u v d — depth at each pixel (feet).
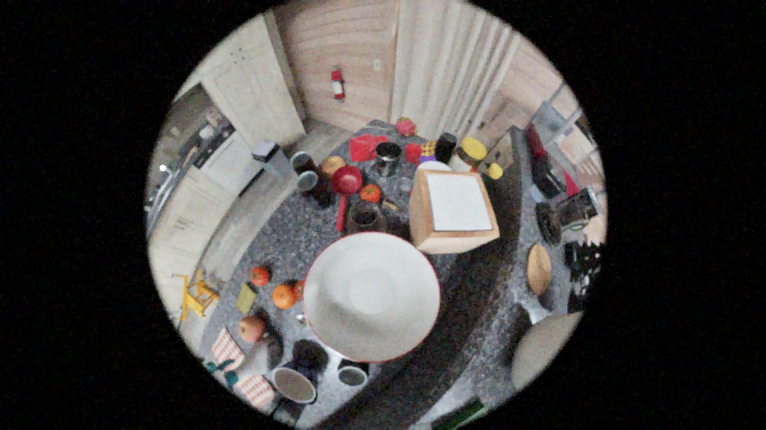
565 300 0.367
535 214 0.647
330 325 0.806
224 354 0.588
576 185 0.579
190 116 1.809
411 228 1.082
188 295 1.692
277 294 0.889
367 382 0.712
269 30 1.837
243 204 4.671
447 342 0.687
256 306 0.942
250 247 1.175
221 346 0.623
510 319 0.415
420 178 0.817
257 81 2.543
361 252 1.101
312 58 3.254
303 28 2.040
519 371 0.187
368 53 2.578
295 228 1.273
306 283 0.795
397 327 0.866
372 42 2.214
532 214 0.647
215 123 2.419
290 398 0.404
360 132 1.812
